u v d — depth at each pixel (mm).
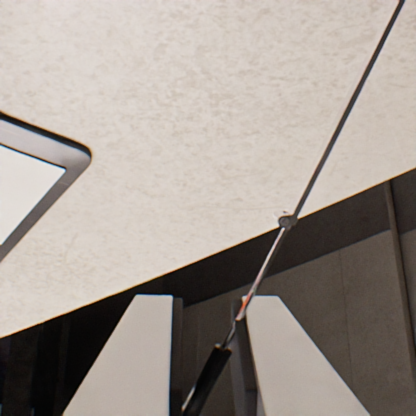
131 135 329
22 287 442
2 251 400
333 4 277
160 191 364
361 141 342
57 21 275
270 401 99
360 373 1774
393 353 1750
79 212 376
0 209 364
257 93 312
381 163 356
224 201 374
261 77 305
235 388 123
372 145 345
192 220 387
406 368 1705
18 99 307
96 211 376
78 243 401
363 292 1904
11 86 301
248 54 294
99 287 444
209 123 326
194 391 126
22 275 429
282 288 2081
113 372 104
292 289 2057
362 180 366
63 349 2872
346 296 1931
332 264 2018
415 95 319
